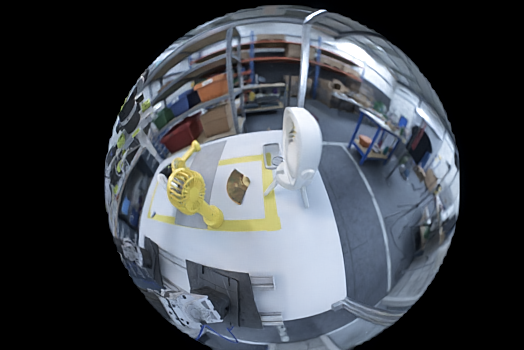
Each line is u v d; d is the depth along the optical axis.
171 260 0.148
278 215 0.334
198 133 0.941
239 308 0.115
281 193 0.377
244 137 0.563
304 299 0.173
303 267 0.243
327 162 1.478
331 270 0.229
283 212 0.340
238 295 0.145
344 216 1.043
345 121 2.626
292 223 0.321
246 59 1.839
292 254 0.267
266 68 3.025
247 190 0.378
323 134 1.923
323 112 2.817
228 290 0.144
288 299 0.176
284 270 0.238
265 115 2.366
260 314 0.123
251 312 0.112
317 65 2.304
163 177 0.186
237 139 0.554
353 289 0.522
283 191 0.381
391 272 0.461
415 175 1.684
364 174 1.402
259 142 0.532
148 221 0.209
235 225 0.307
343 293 0.165
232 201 0.352
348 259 0.764
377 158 1.389
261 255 0.262
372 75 2.265
